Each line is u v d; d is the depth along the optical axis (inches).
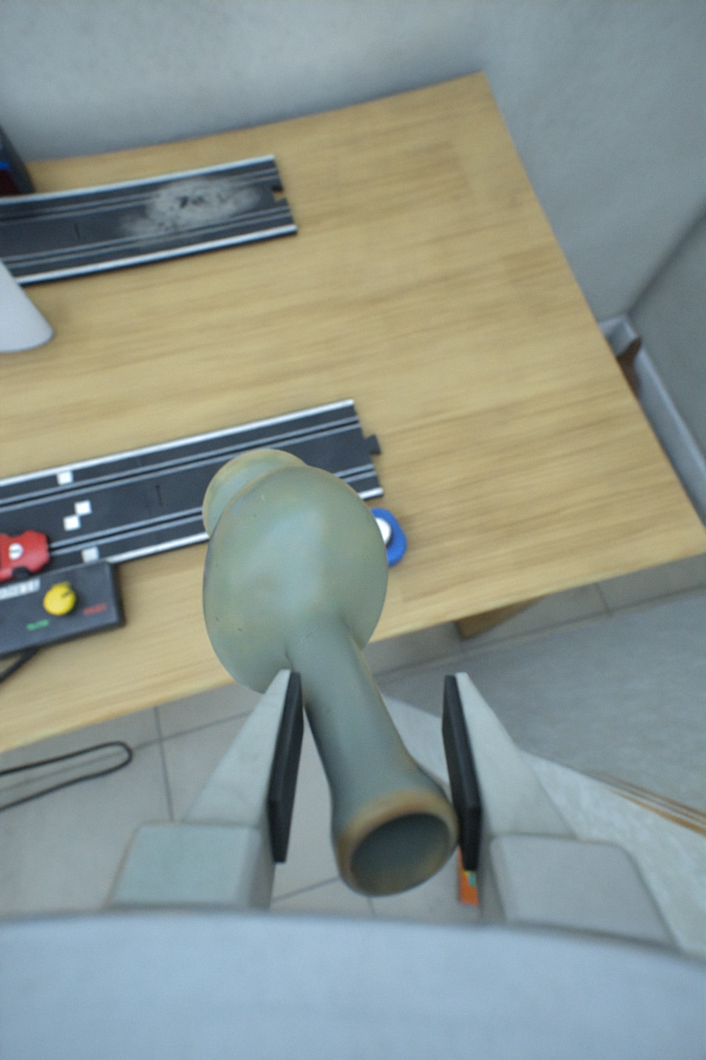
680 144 39.41
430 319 25.31
